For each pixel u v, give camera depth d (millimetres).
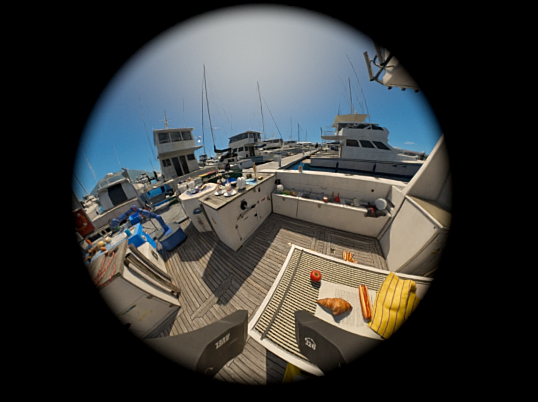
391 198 858
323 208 1414
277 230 1611
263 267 1054
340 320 189
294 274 413
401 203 667
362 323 146
